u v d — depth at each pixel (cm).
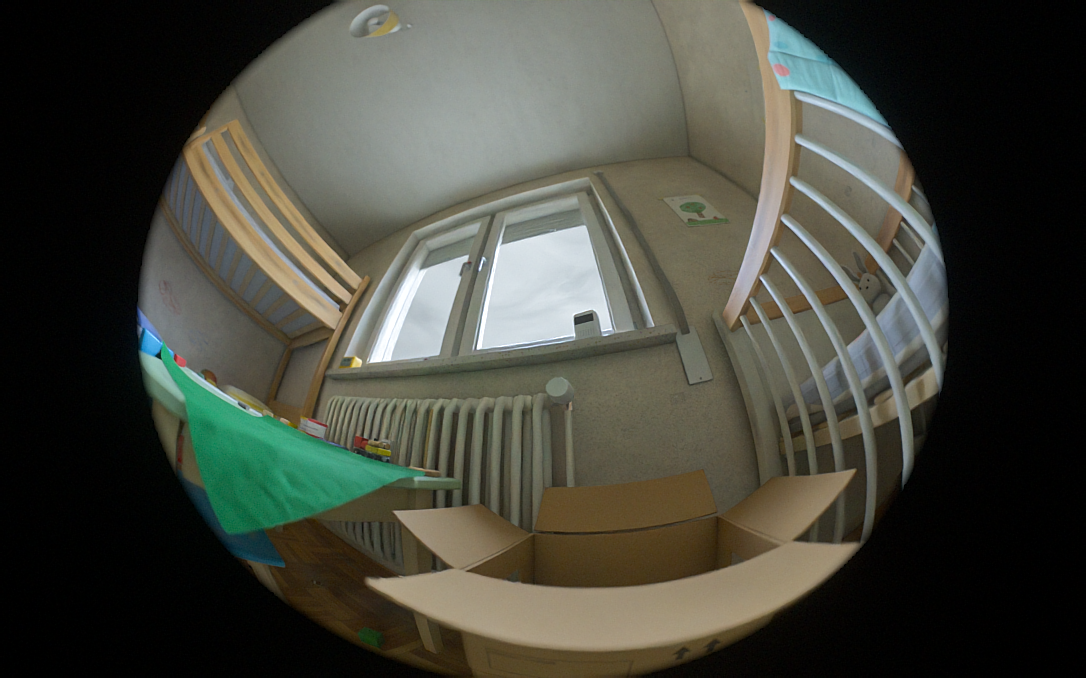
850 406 13.4
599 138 133.0
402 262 155.7
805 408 22.1
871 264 25.4
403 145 127.3
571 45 72.1
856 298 11.7
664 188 107.9
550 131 130.0
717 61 42.1
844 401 14.6
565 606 6.6
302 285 88.0
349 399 68.4
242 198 74.3
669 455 42.5
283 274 76.1
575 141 136.1
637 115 114.3
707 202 91.2
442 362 69.6
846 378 14.9
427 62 74.1
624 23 50.5
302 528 33.9
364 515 19.0
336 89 67.8
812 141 9.7
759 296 56.9
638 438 47.3
